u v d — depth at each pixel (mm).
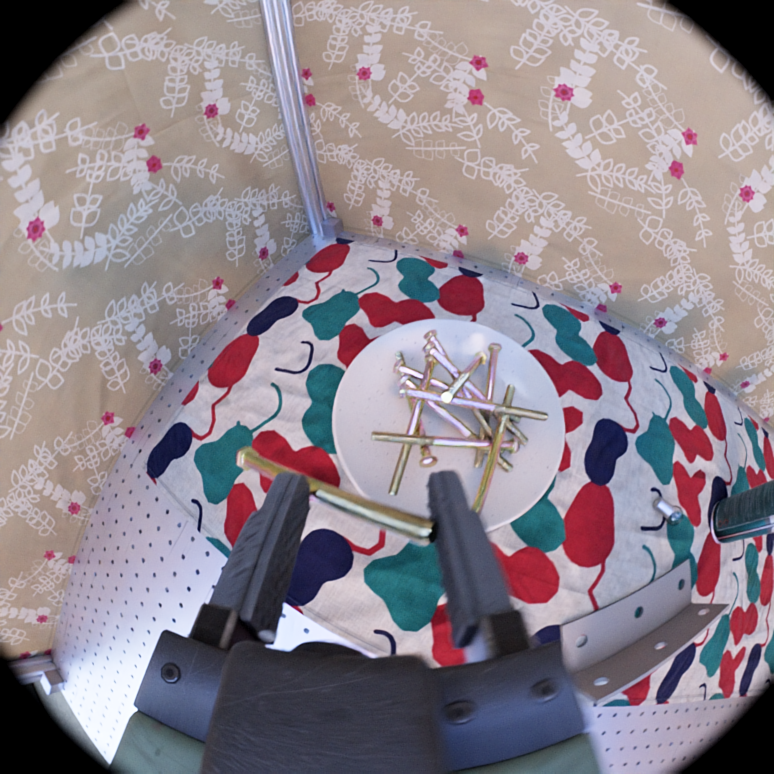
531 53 125
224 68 148
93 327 193
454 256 415
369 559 219
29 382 125
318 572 214
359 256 422
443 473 94
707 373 294
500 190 293
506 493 221
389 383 286
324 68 209
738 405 259
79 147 80
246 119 231
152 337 277
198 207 256
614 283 308
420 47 161
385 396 280
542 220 298
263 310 372
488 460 215
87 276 164
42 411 146
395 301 365
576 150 201
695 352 289
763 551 133
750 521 123
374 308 360
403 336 298
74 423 193
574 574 198
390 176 341
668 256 227
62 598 143
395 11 119
